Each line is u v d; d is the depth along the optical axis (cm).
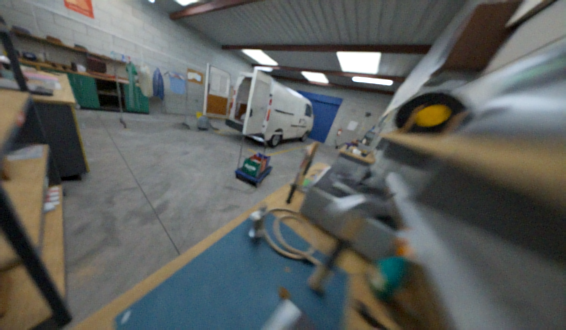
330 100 782.0
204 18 418.8
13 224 47.2
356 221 29.5
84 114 324.8
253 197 205.0
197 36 520.3
